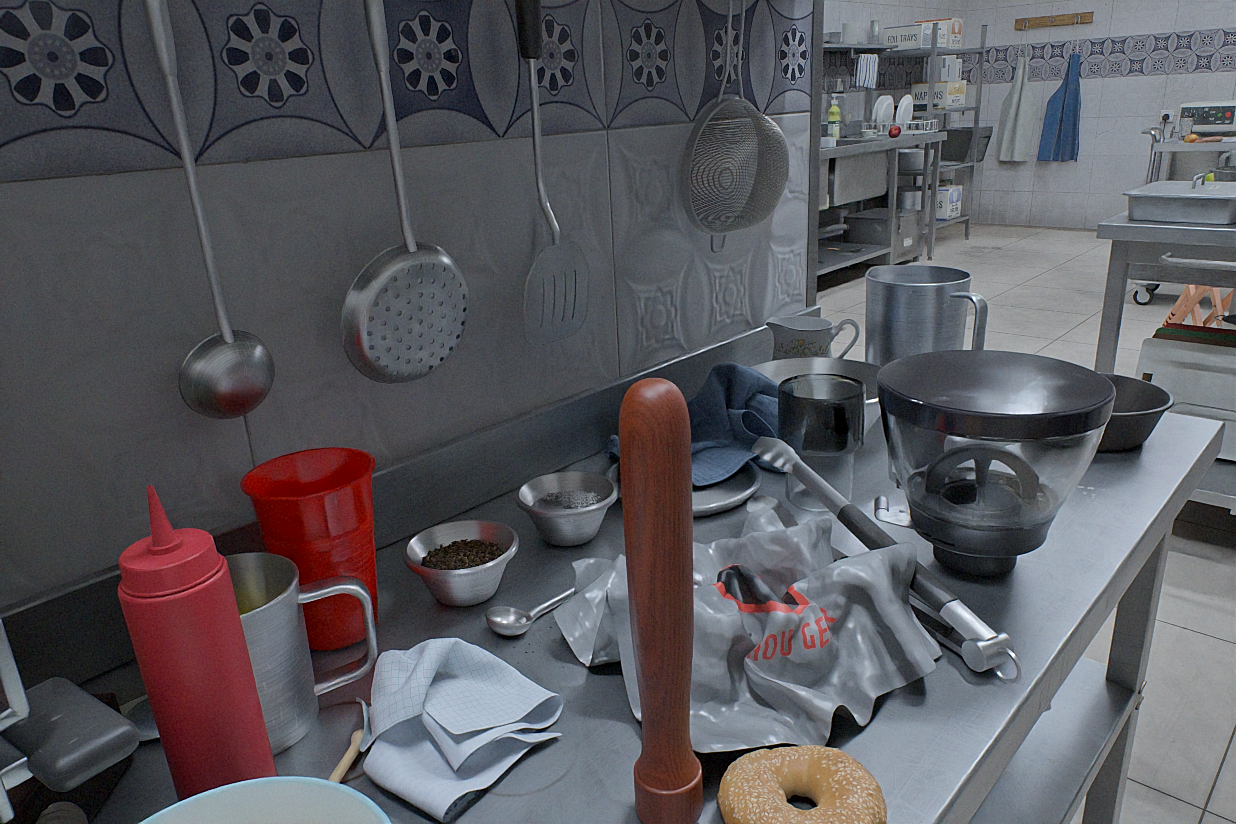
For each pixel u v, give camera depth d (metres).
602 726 0.568
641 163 1.010
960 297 1.040
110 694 0.540
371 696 0.558
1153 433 0.981
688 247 1.103
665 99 1.018
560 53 0.890
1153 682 1.883
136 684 0.636
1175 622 2.083
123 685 0.636
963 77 7.765
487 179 0.854
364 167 0.756
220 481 0.716
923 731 0.548
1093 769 0.989
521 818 0.498
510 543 0.724
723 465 0.929
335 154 0.734
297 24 0.690
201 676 0.460
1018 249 6.737
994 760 0.541
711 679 0.563
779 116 1.192
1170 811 1.553
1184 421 1.009
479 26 0.813
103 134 0.606
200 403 0.621
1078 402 0.627
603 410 1.002
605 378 1.036
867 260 6.238
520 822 0.495
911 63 7.041
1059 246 6.768
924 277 1.160
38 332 0.601
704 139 0.992
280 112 0.693
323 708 0.599
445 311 0.755
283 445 0.750
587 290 0.878
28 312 0.594
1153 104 6.870
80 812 0.470
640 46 0.972
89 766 0.383
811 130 1.253
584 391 0.985
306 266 0.734
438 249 0.742
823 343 1.119
